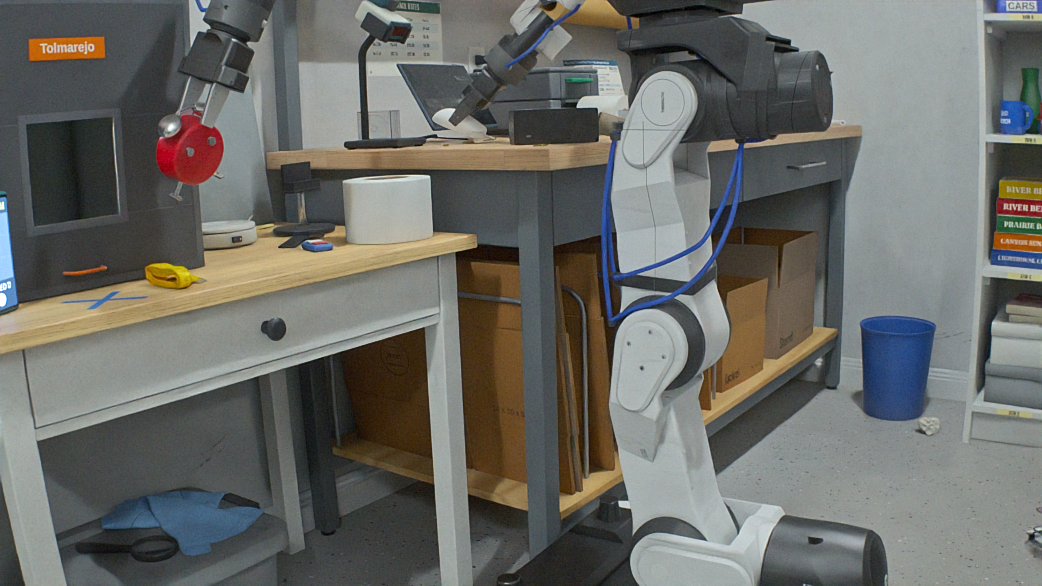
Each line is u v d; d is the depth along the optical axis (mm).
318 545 2105
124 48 1237
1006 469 2296
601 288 2004
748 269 2722
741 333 2483
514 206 1645
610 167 1315
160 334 1181
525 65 1837
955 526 2005
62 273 1195
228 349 1273
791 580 1283
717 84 1240
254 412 2045
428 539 2131
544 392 1671
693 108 1242
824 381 3115
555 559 1614
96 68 1205
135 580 1368
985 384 2498
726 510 1453
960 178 2789
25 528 1028
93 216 1589
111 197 1535
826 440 2636
